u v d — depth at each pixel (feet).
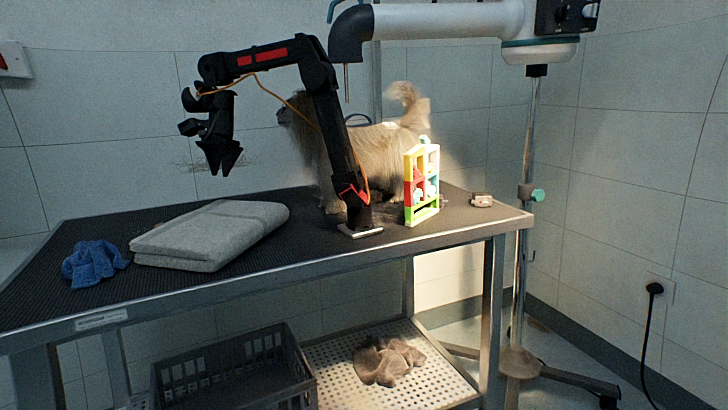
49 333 2.323
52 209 4.089
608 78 4.930
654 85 4.513
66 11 3.787
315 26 4.620
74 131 4.000
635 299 5.042
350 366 4.663
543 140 5.907
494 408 4.152
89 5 3.830
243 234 2.957
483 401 4.144
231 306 5.029
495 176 6.157
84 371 4.570
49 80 3.849
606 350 5.489
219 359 4.321
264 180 4.810
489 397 4.086
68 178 4.073
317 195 4.334
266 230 3.199
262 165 4.759
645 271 4.850
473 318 6.616
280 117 3.465
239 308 5.075
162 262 2.826
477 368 5.551
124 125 4.138
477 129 5.823
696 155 4.283
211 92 3.152
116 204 4.280
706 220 4.304
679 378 4.834
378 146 3.741
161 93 4.194
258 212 3.309
